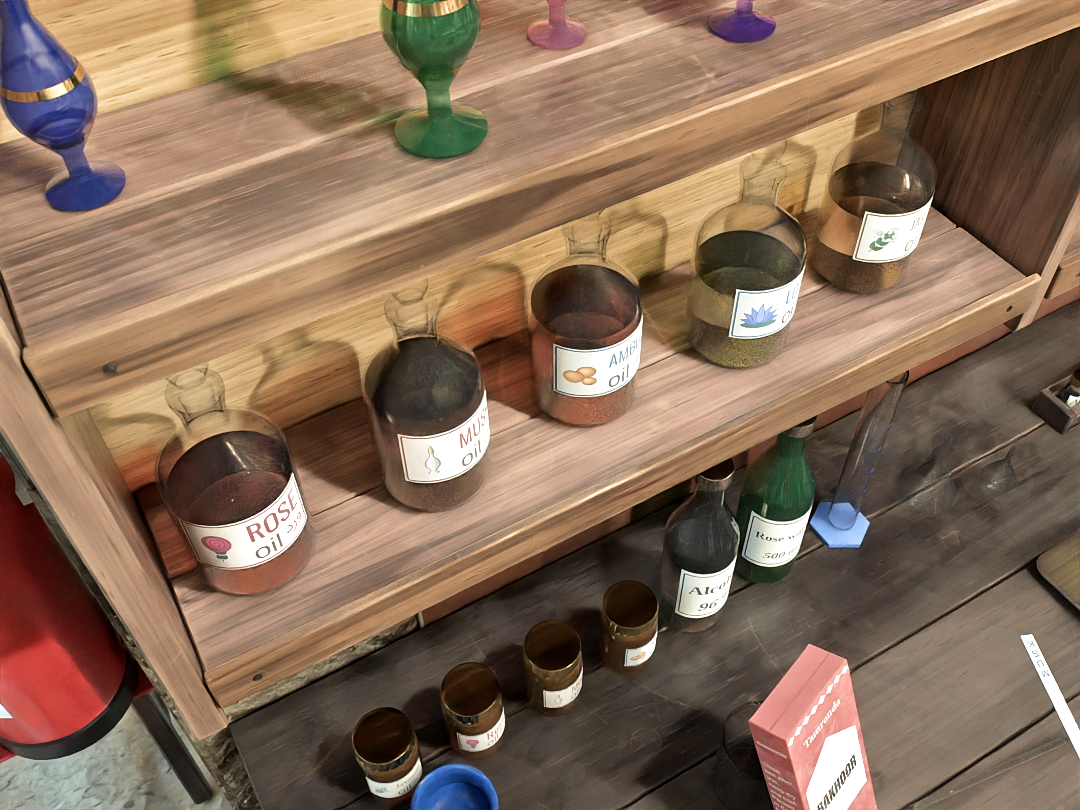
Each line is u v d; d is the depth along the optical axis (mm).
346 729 1013
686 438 754
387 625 688
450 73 486
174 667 607
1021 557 1128
